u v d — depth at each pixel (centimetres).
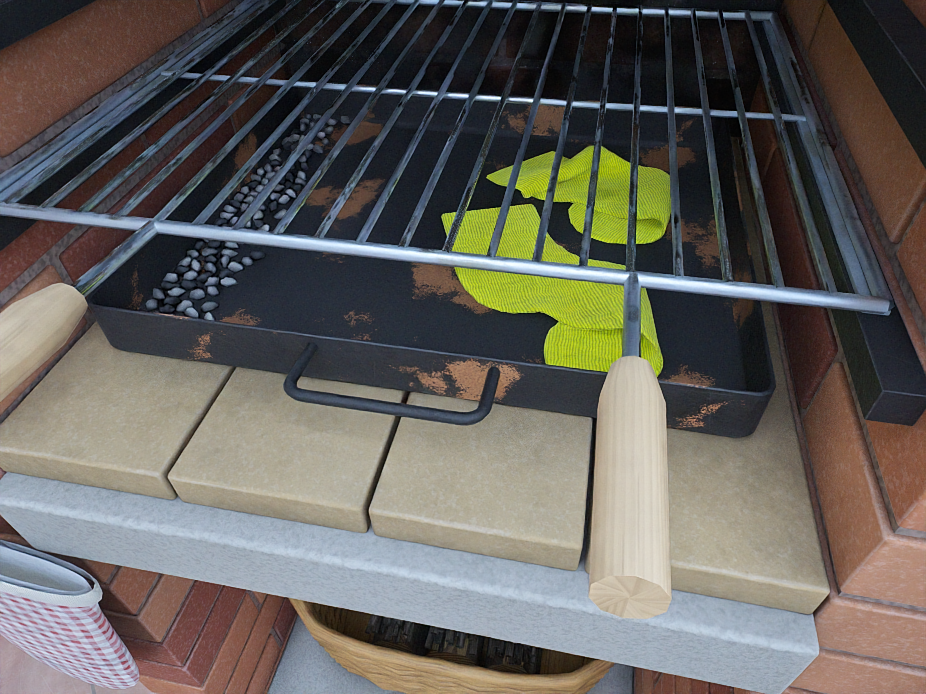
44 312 27.9
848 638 36.0
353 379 43.1
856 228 33.8
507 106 66.8
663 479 21.3
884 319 30.1
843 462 34.4
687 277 31.1
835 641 36.6
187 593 67.9
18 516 42.2
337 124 71.2
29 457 40.4
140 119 48.4
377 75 71.4
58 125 44.1
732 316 47.5
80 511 40.6
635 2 61.4
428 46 68.4
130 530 40.4
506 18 57.4
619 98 67.9
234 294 50.4
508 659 86.7
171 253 51.9
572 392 39.7
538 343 46.0
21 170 39.8
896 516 28.6
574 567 36.7
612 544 19.1
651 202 55.6
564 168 59.3
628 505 19.9
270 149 65.6
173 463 40.1
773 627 34.9
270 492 37.9
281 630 93.6
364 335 46.9
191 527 39.6
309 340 41.2
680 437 40.3
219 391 44.3
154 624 62.1
